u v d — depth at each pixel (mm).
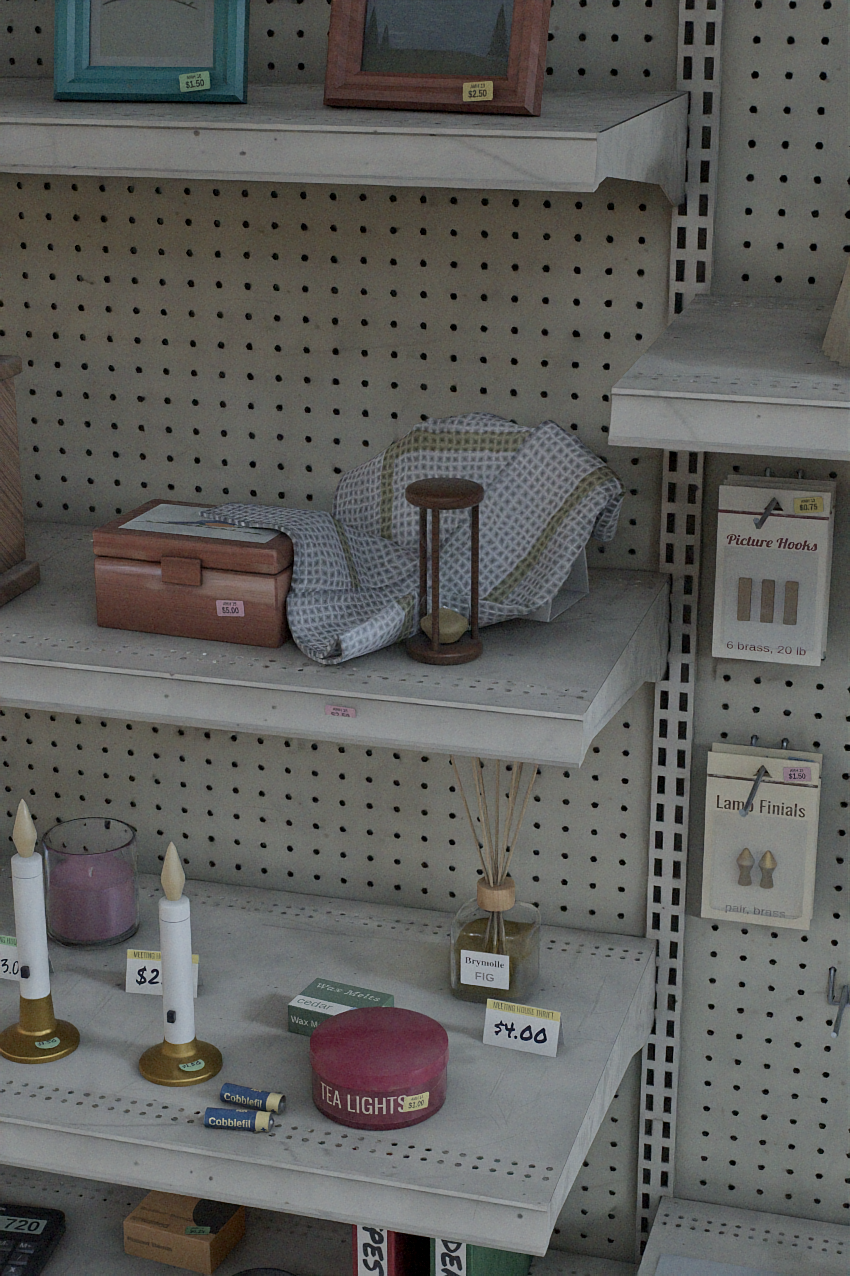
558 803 1821
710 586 1723
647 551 1729
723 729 1758
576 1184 1935
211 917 1862
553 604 1634
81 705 1513
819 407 1304
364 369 1749
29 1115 1555
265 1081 1600
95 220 1776
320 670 1496
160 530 1565
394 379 1744
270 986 1742
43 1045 1627
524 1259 1889
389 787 1863
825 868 1770
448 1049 1569
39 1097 1579
